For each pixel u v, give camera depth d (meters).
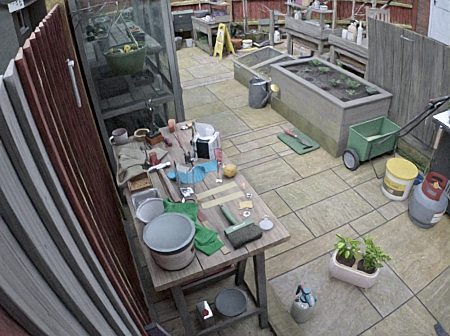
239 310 1.663
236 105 3.904
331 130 2.833
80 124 1.266
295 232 2.249
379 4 6.392
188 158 1.646
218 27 5.366
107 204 1.422
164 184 1.548
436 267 1.841
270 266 2.038
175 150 1.777
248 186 1.492
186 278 1.133
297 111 3.273
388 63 2.604
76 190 0.749
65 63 1.190
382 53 2.613
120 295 0.879
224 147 3.179
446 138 1.957
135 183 1.553
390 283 1.817
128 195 1.501
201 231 1.270
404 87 2.553
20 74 0.465
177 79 2.182
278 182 2.700
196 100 4.100
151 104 1.680
